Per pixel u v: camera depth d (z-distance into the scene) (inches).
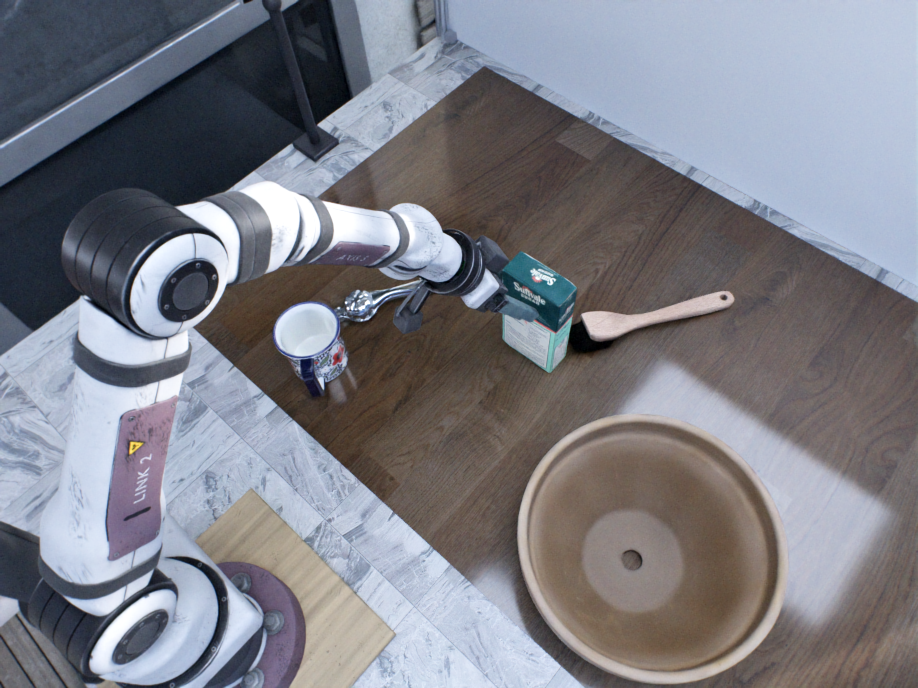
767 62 36.27
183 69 45.09
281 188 17.63
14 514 34.78
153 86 44.20
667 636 28.95
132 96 43.53
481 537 33.12
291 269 41.81
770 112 38.17
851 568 31.69
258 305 40.56
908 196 36.00
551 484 30.66
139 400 15.95
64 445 36.60
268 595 29.89
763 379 36.74
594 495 32.58
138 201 14.65
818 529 32.65
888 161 35.43
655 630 29.50
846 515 32.92
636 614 30.58
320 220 18.54
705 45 38.10
